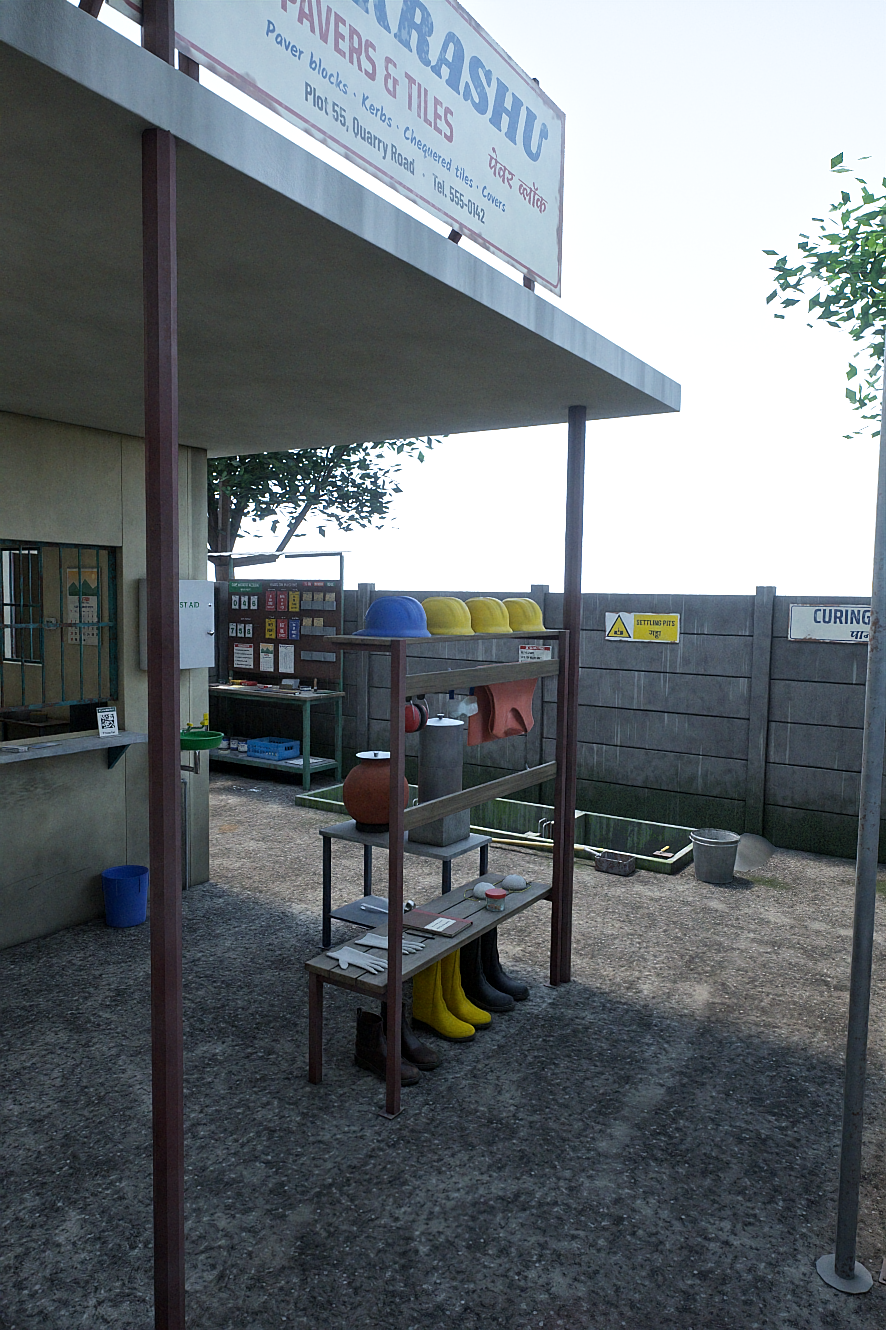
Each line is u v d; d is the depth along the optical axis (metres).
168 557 1.706
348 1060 3.424
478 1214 2.583
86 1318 2.191
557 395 3.743
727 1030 3.713
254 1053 3.464
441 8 2.397
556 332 2.979
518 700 3.811
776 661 6.420
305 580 8.575
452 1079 3.302
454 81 2.467
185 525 5.213
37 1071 3.309
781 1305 2.267
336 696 8.347
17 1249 2.416
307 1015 3.784
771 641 6.429
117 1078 3.271
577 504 3.964
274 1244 2.450
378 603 3.129
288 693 8.205
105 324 2.849
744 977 4.238
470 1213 2.586
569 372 3.358
